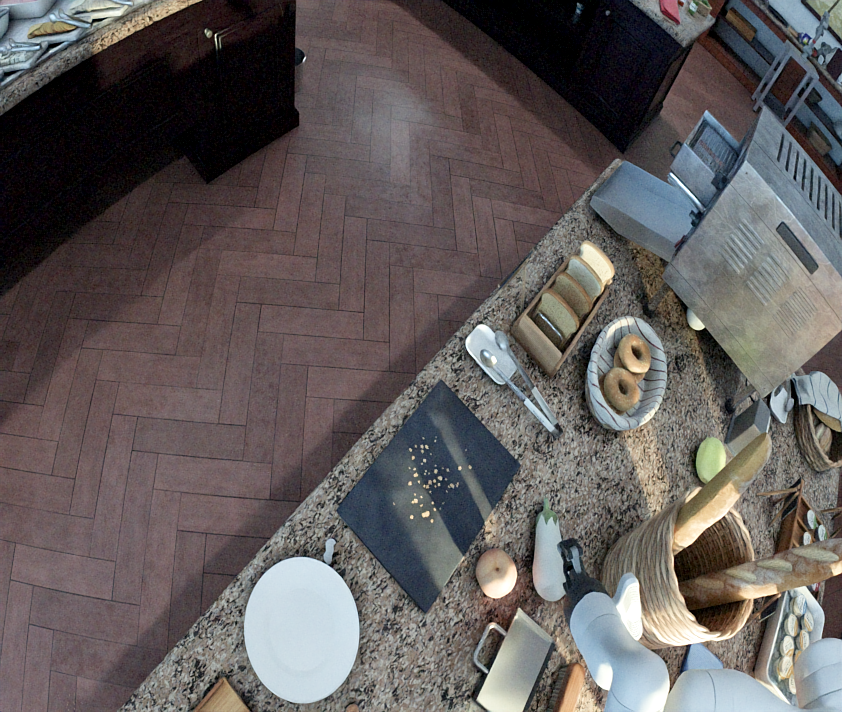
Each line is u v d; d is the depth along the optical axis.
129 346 1.809
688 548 0.917
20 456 1.476
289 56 2.233
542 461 1.032
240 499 1.696
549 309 1.103
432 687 0.786
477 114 3.053
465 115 3.014
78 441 1.585
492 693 0.802
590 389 1.080
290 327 2.051
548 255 1.305
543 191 2.874
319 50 2.977
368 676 0.768
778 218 0.890
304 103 2.699
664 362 1.148
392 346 2.141
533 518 0.971
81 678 1.252
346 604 0.747
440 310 2.290
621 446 1.101
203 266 2.064
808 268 0.877
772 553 1.085
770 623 0.967
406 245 2.407
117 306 1.865
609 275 1.187
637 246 1.436
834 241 0.890
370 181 2.539
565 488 1.018
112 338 1.800
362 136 2.683
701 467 1.089
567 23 3.137
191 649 0.705
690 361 1.288
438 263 2.409
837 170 4.896
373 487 0.906
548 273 1.275
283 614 0.721
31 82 1.142
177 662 0.688
